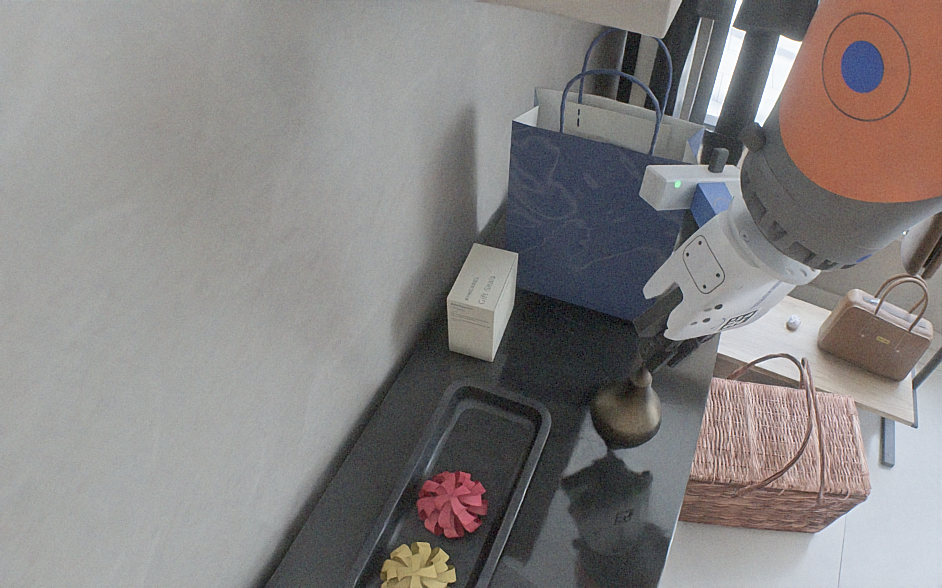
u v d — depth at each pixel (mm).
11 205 182
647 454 546
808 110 249
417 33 433
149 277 267
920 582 1220
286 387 429
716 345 634
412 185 522
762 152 295
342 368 509
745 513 1293
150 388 290
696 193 397
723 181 402
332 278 443
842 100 227
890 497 1392
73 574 259
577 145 519
